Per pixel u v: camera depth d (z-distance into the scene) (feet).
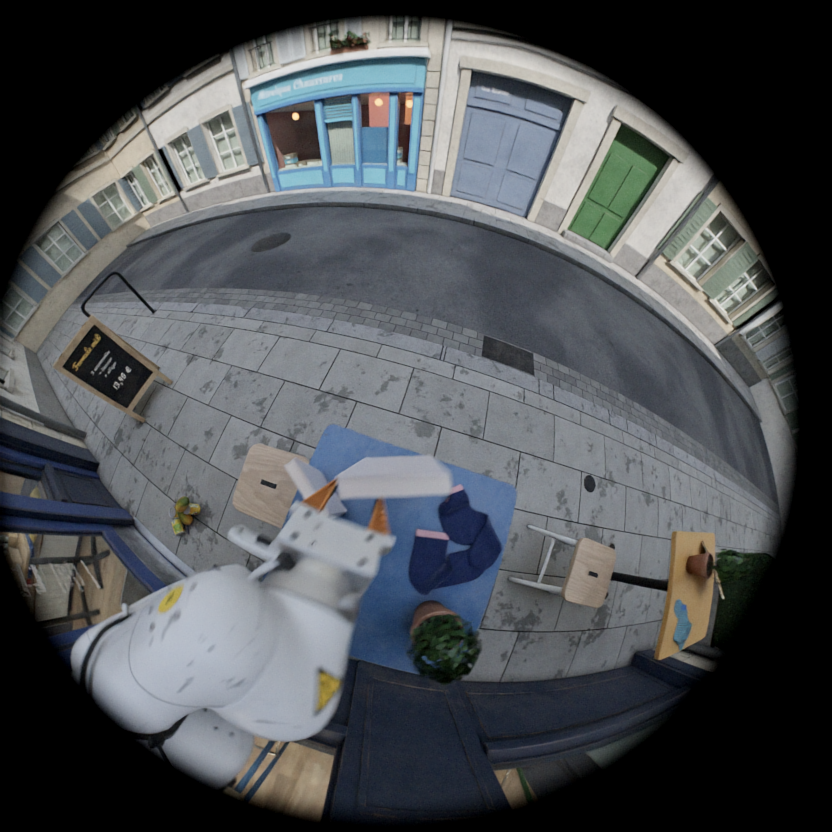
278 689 0.179
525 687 2.340
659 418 5.042
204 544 3.508
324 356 5.295
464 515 1.755
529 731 1.244
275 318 5.830
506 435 4.643
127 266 9.684
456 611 1.451
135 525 3.393
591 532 3.775
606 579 2.189
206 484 4.001
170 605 0.180
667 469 4.315
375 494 0.774
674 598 1.190
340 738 1.142
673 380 5.896
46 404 3.392
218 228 9.809
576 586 2.204
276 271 6.889
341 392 4.922
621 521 3.819
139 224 12.464
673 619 1.066
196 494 3.896
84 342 2.383
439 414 4.785
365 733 1.278
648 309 7.948
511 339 5.760
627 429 4.803
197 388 4.909
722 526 3.255
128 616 0.181
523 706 1.825
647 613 2.722
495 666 2.757
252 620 0.224
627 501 4.007
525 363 5.441
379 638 1.355
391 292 6.309
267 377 5.045
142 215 12.122
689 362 6.721
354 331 5.615
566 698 1.791
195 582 0.228
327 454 1.937
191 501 3.825
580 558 2.364
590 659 2.516
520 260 7.864
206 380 5.006
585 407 5.007
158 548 3.293
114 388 3.433
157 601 0.193
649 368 5.954
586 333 6.236
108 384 3.252
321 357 5.282
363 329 5.648
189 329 5.809
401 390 4.979
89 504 2.548
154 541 3.338
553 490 4.177
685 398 5.567
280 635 0.245
